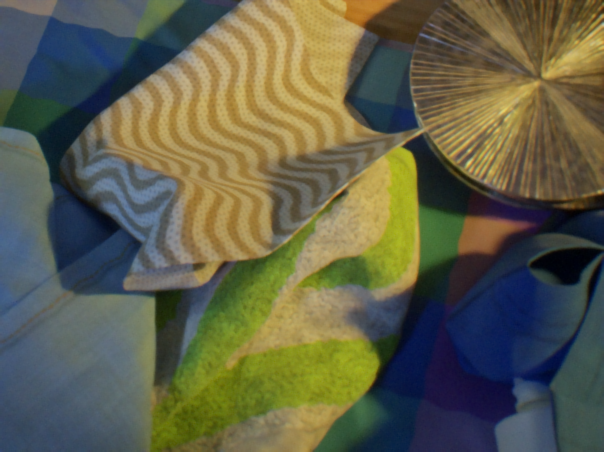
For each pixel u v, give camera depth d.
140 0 0.619
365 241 0.496
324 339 0.516
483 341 0.493
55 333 0.494
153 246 0.485
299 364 0.508
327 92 0.583
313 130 0.569
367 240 0.497
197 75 0.578
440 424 0.512
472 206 0.556
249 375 0.508
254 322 0.491
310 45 0.596
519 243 0.522
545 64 0.561
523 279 0.477
